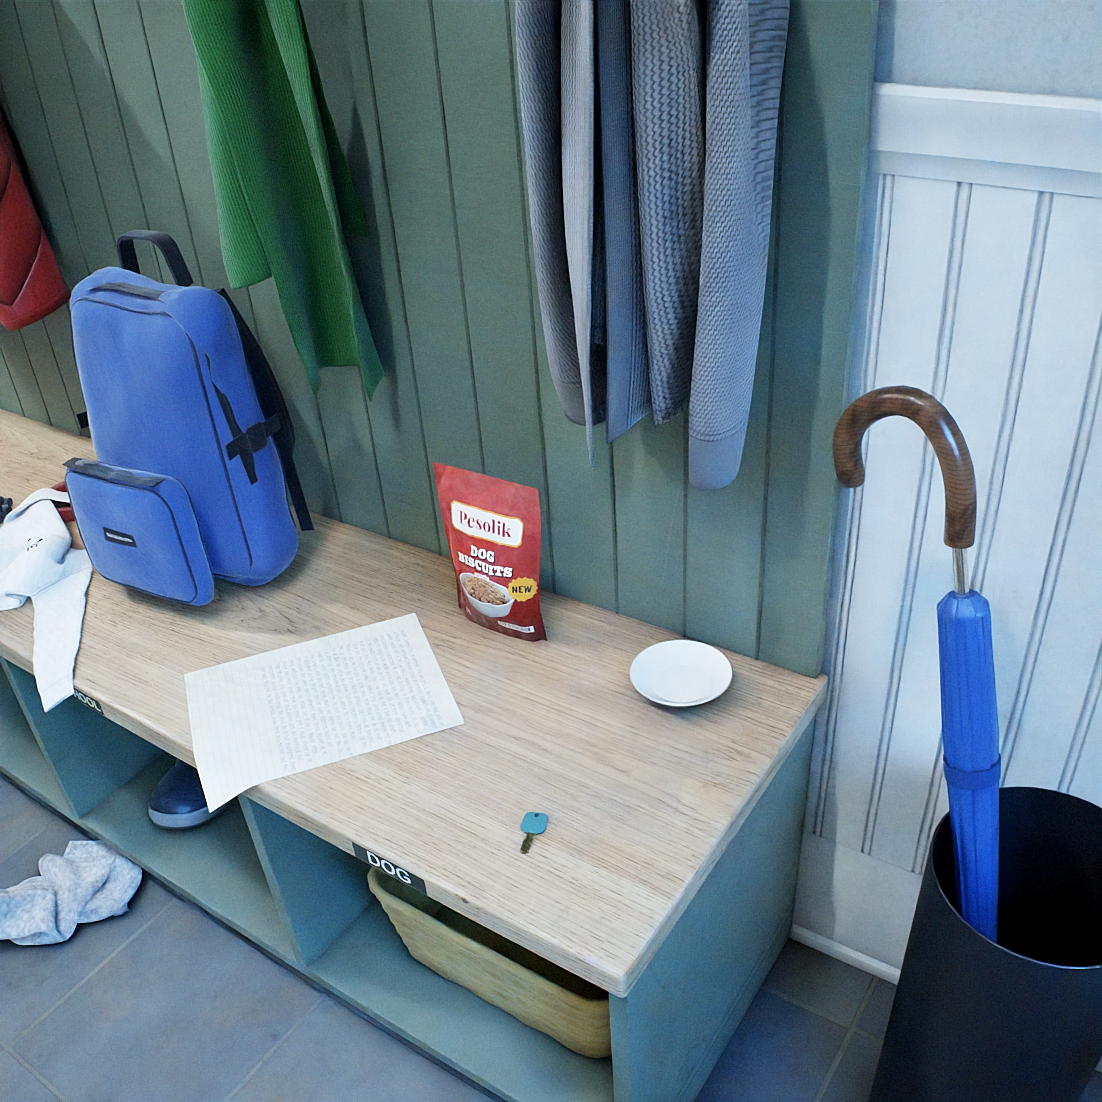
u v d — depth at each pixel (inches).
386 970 50.81
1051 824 37.52
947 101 30.38
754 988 50.97
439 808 39.33
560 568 49.40
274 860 46.79
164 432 47.34
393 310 46.95
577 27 29.63
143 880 60.45
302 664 47.15
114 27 47.73
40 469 65.76
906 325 35.25
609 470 44.58
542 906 35.25
